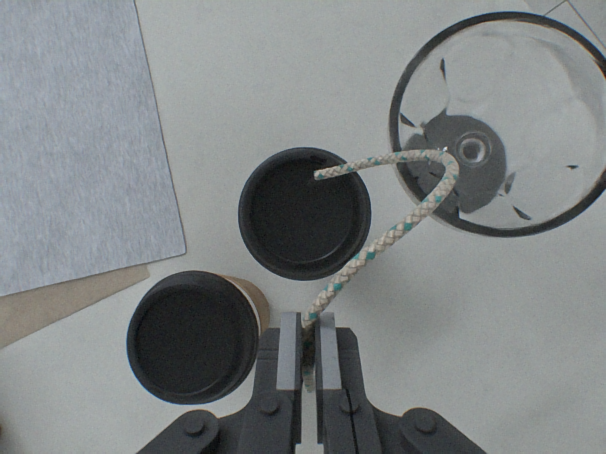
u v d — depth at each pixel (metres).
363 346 0.317
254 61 0.334
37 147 0.346
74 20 0.349
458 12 0.321
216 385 0.217
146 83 0.341
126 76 0.342
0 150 0.349
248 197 0.220
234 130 0.333
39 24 0.351
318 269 0.217
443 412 0.310
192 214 0.334
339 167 0.210
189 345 0.222
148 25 0.344
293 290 0.324
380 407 0.314
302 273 0.219
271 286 0.325
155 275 0.334
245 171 0.331
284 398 0.123
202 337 0.222
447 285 0.313
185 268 0.332
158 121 0.338
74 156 0.343
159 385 0.221
